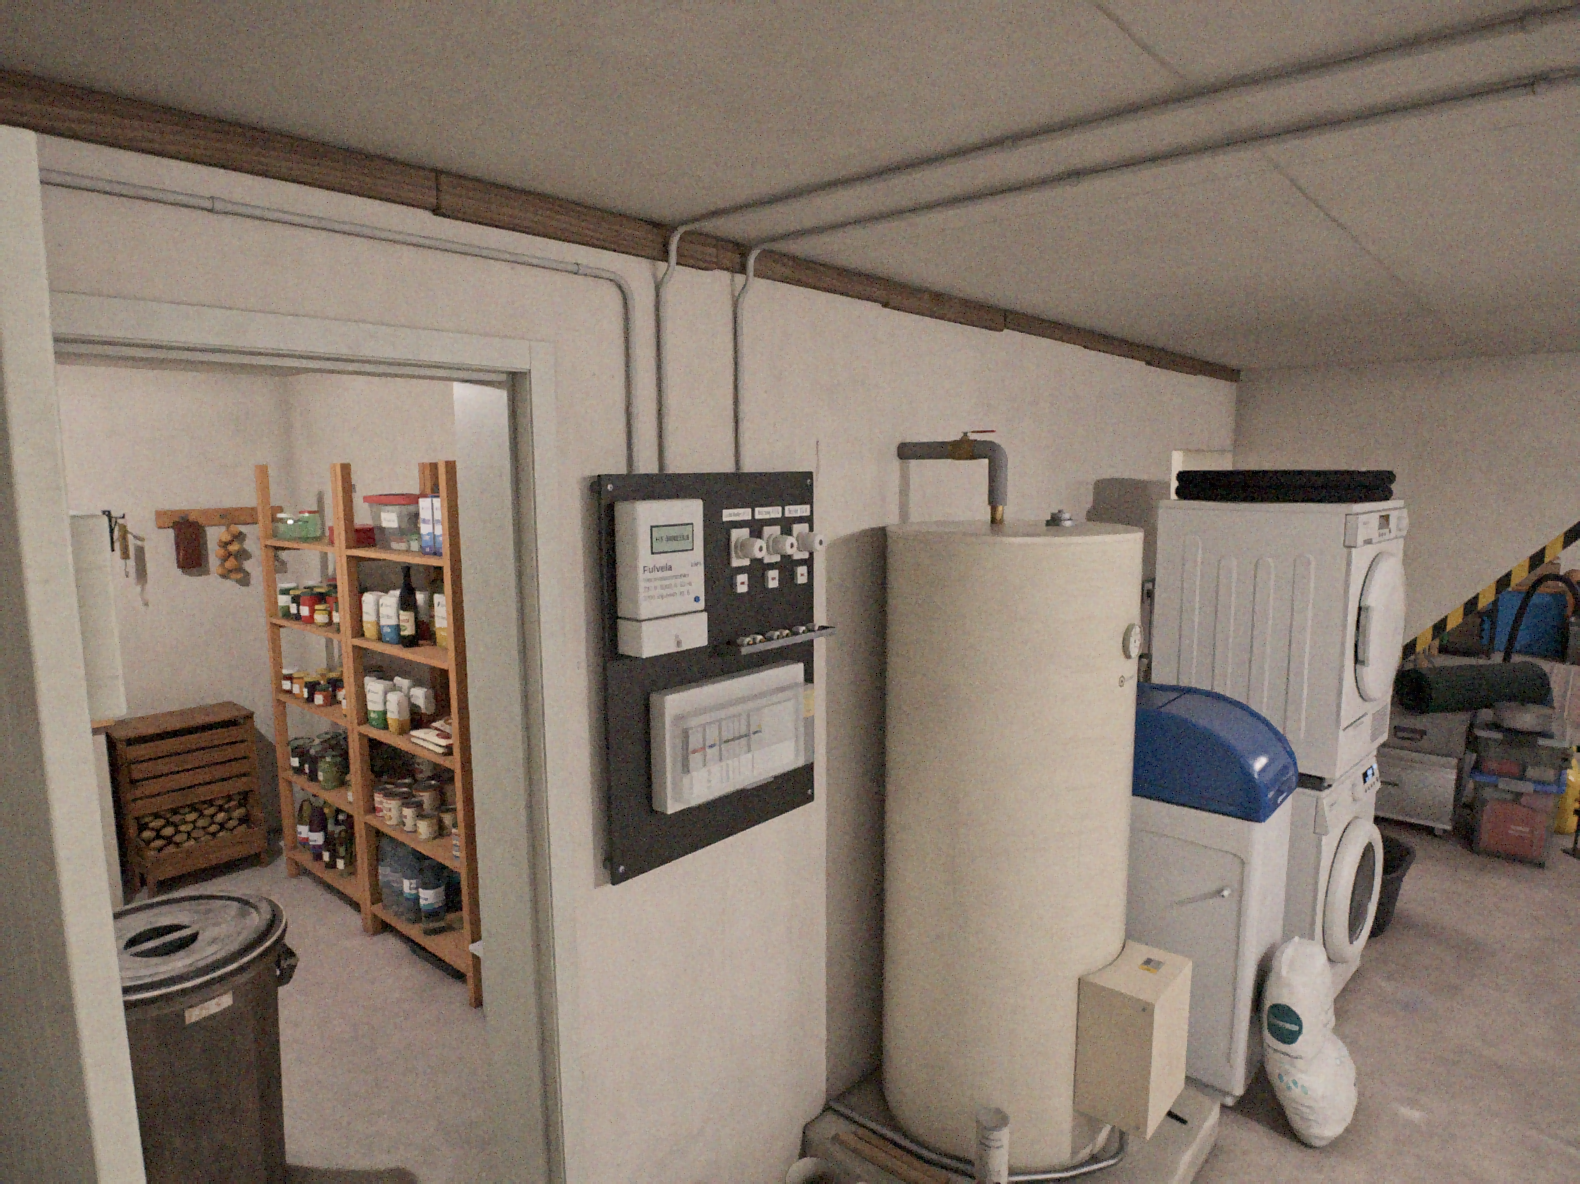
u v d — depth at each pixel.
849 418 2.347
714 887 2.108
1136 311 2.875
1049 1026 2.179
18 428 0.442
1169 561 3.138
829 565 2.332
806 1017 2.407
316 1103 2.693
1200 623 3.083
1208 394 4.428
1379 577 2.824
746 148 1.380
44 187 1.112
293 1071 2.839
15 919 0.625
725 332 1.999
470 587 1.837
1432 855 4.338
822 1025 2.463
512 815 1.819
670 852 1.932
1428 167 1.461
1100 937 2.204
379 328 1.432
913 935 2.291
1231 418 4.730
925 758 2.209
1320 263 2.178
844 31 1.006
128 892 4.055
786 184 1.560
